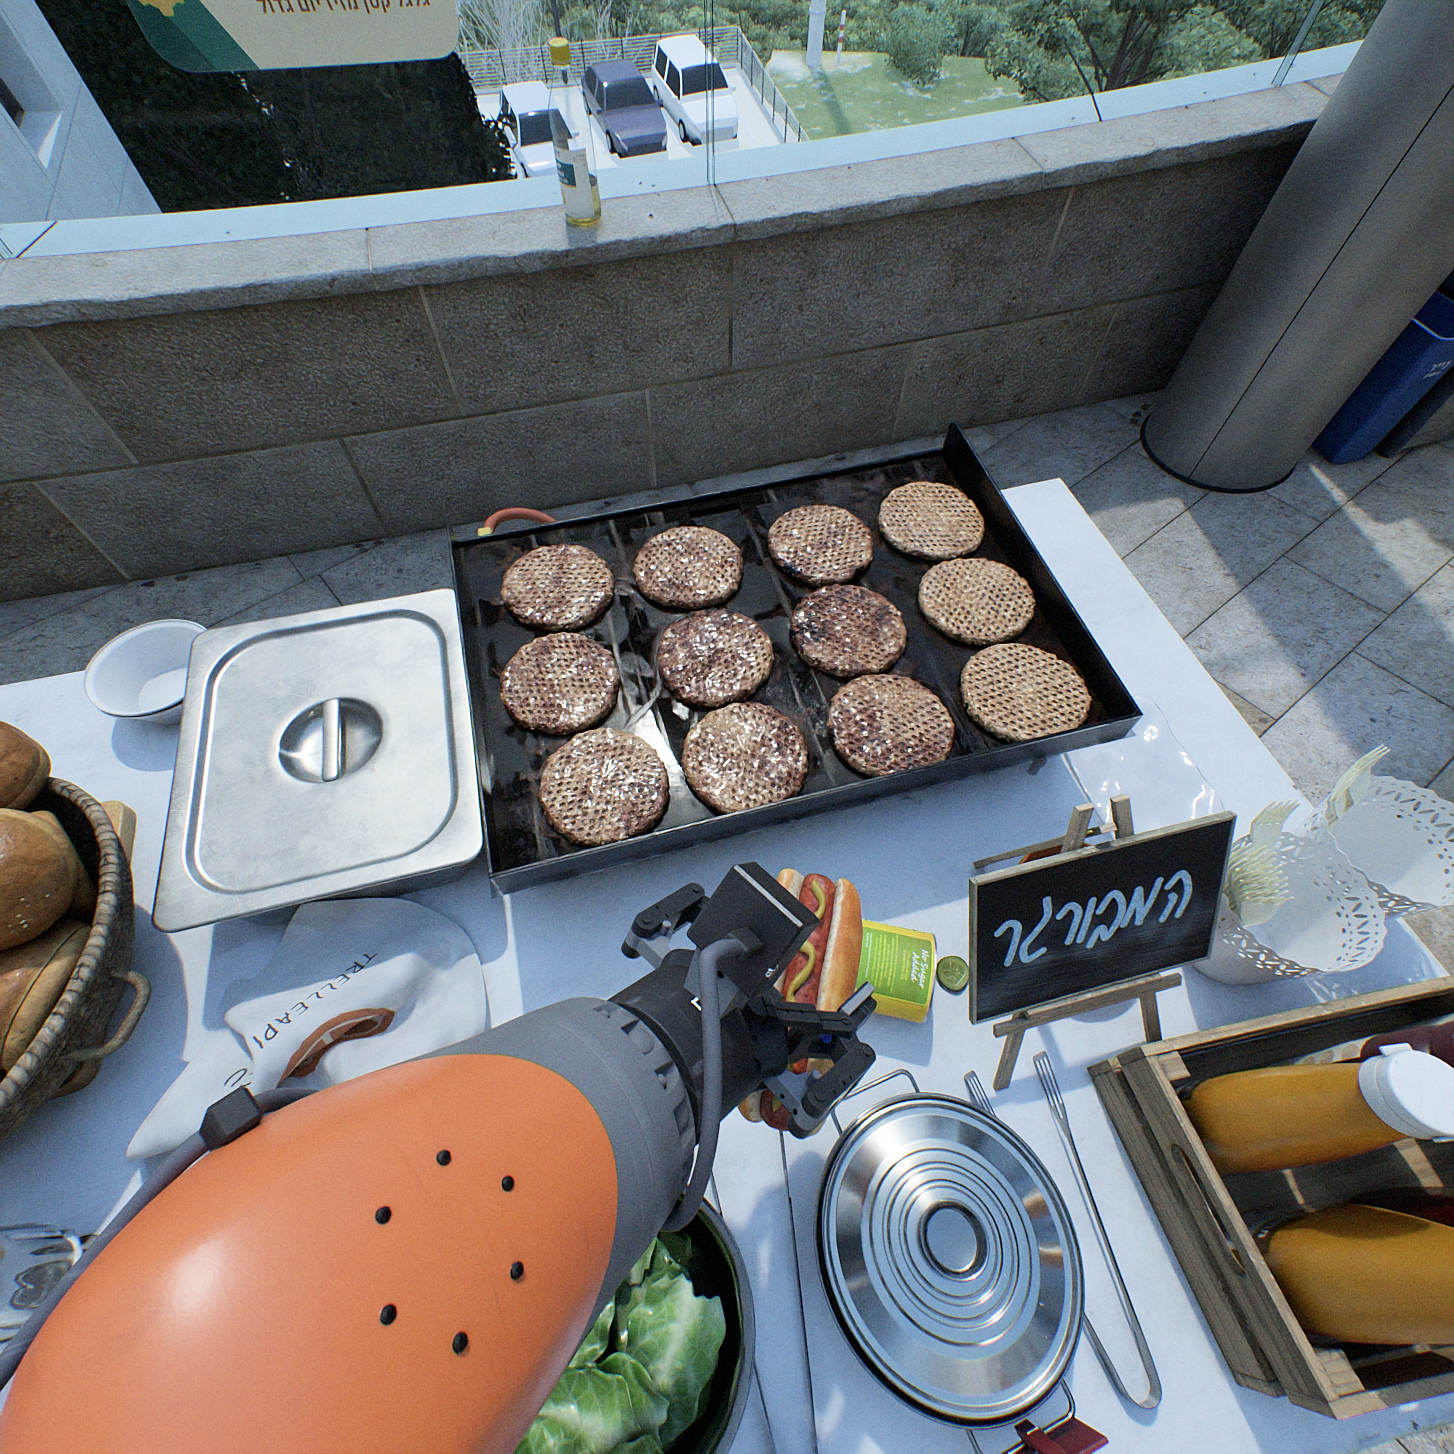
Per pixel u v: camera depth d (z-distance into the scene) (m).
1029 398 2.410
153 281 1.593
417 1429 0.205
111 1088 0.690
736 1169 0.651
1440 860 0.713
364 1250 0.216
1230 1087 0.563
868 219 1.806
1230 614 2.037
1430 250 1.746
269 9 1.424
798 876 0.514
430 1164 0.240
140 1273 0.201
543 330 1.838
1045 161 1.856
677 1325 0.565
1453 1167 0.652
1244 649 1.977
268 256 1.648
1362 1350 0.574
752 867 0.364
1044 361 2.309
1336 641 1.988
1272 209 1.894
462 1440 0.213
